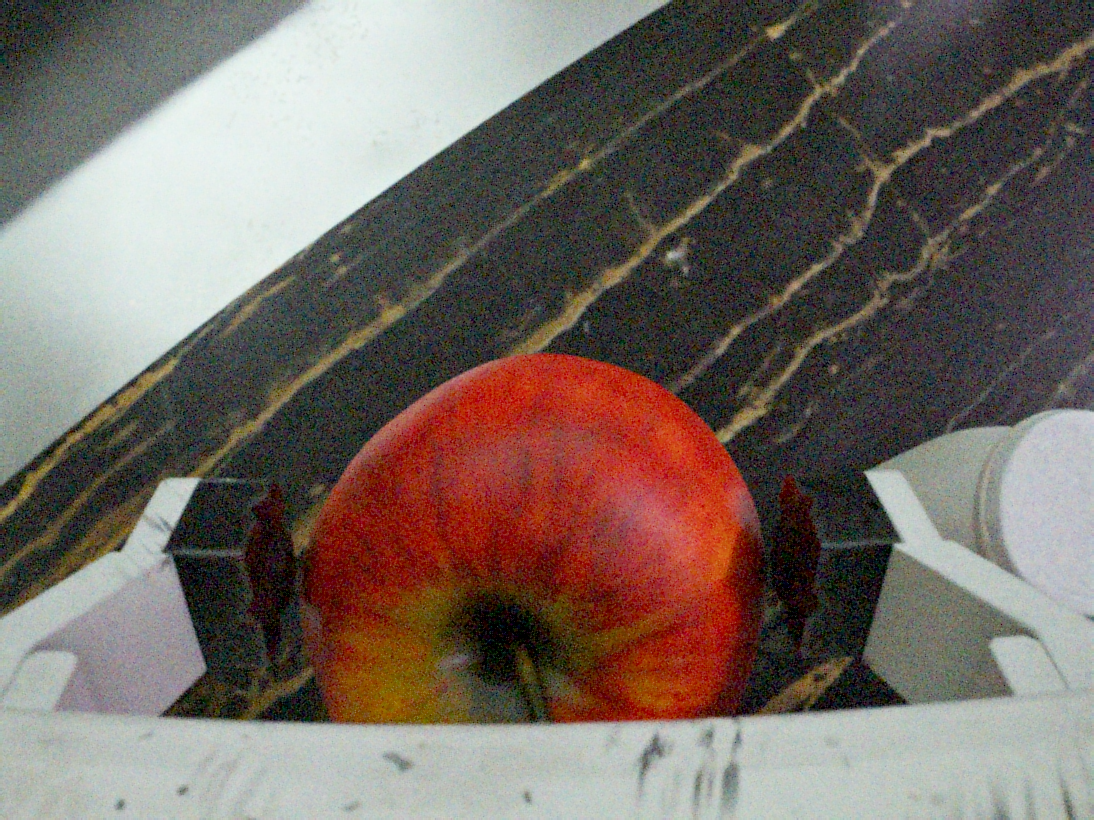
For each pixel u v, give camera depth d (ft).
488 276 0.828
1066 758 0.195
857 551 0.321
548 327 0.818
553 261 0.831
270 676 0.753
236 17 0.900
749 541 0.364
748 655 0.364
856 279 0.830
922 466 0.555
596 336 0.817
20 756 0.192
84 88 0.884
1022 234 0.842
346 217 0.840
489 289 0.826
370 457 0.366
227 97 0.880
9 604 0.762
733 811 0.188
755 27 0.887
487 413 0.348
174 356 0.812
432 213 0.841
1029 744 0.200
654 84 0.871
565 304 0.823
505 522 0.326
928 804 0.187
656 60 0.877
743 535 0.361
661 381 0.809
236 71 0.886
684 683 0.333
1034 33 0.893
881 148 0.859
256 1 0.905
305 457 0.793
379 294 0.824
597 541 0.324
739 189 0.848
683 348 0.815
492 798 0.191
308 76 0.884
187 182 0.860
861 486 0.351
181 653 0.323
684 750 0.205
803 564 0.342
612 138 0.858
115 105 0.879
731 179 0.850
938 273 0.832
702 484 0.354
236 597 0.322
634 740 0.209
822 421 0.802
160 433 0.797
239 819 0.183
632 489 0.333
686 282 0.828
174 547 0.312
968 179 0.854
